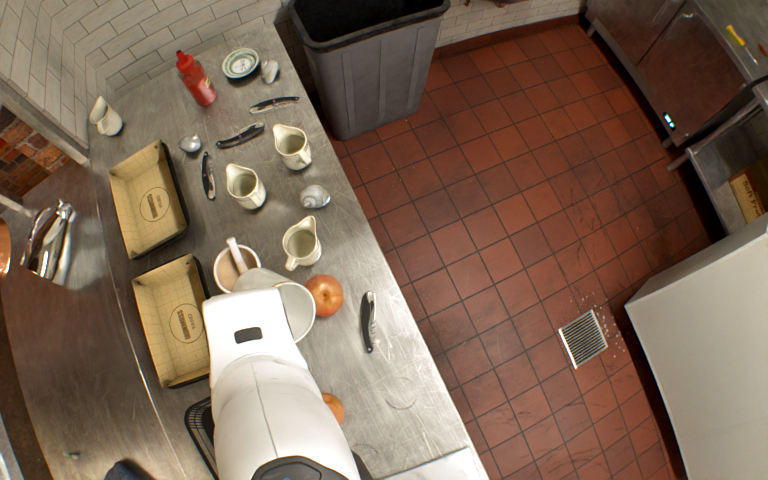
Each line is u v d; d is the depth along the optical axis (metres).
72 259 0.890
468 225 1.889
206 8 1.173
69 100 0.891
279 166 0.933
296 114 0.962
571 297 1.816
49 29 0.803
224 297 0.319
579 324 1.785
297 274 0.881
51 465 0.769
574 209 1.905
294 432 0.220
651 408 1.689
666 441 1.646
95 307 0.864
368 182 1.933
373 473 0.792
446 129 1.991
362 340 0.845
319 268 0.884
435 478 0.778
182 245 0.896
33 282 0.876
